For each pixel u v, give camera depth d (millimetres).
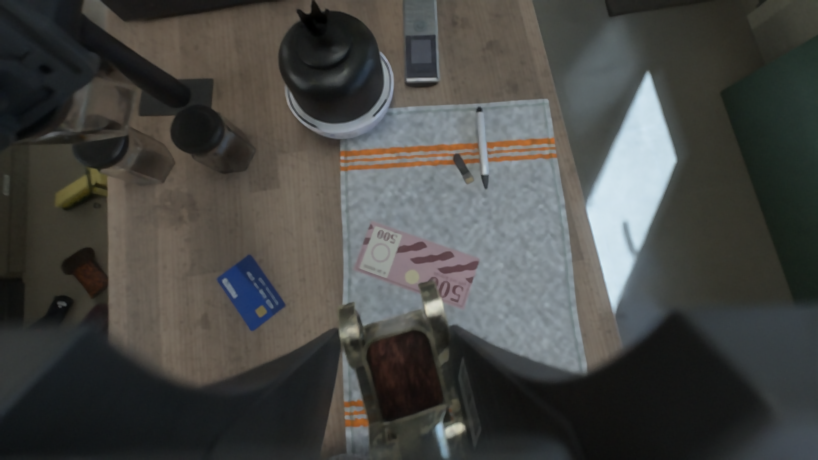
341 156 457
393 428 118
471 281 425
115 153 379
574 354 409
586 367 407
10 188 1356
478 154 455
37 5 296
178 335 424
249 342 422
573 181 450
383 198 446
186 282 436
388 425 117
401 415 115
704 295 1306
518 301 421
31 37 105
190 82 480
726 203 1366
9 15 100
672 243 1342
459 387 121
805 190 1198
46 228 1395
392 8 499
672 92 1452
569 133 1428
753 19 1483
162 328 426
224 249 442
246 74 485
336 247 440
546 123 461
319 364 103
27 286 1355
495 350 93
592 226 1359
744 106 1356
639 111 1439
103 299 1341
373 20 496
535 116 463
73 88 115
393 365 113
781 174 1265
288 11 501
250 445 58
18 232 1362
